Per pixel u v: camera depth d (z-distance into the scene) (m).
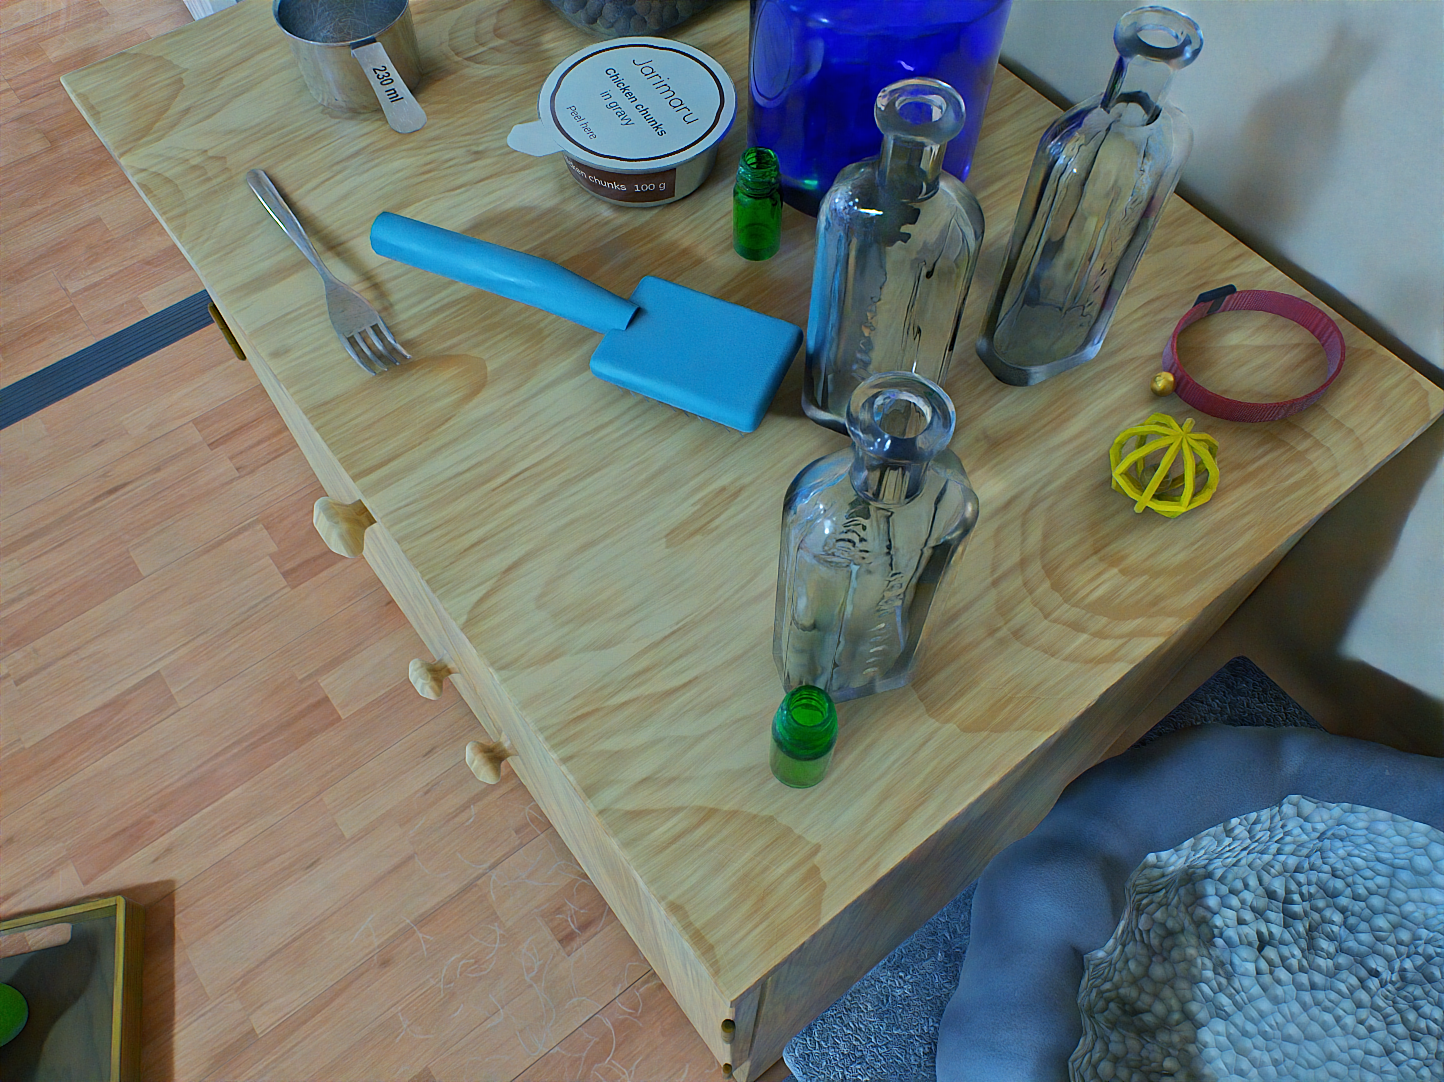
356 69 0.526
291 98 0.554
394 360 0.457
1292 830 0.535
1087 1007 0.528
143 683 1.321
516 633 0.411
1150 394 0.466
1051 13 0.548
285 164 0.531
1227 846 0.529
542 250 0.505
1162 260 0.503
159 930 1.183
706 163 0.511
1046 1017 0.467
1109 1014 0.533
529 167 0.531
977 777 0.385
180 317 1.586
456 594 0.419
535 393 0.465
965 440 0.454
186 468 1.471
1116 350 0.478
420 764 1.274
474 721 1.300
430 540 0.430
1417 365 0.492
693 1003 0.660
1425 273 0.465
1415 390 0.468
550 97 0.507
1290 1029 0.529
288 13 0.537
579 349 0.477
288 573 1.395
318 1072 1.117
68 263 1.648
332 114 0.548
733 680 0.402
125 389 1.534
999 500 0.440
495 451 0.451
